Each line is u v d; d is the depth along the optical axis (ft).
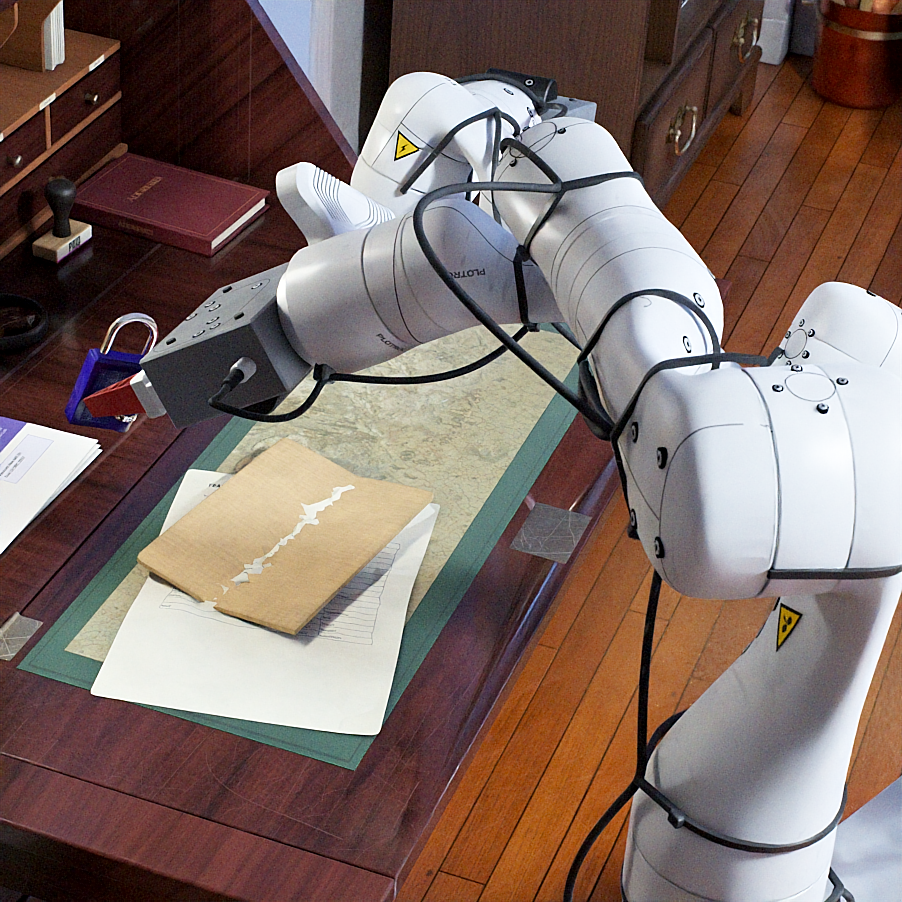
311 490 6.048
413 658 5.542
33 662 5.434
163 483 6.089
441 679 5.486
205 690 5.385
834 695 3.097
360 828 5.040
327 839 5.004
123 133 7.667
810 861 3.263
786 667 3.150
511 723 9.221
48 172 7.225
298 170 4.139
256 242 7.225
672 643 9.723
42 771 5.125
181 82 7.482
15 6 6.759
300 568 5.756
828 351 4.426
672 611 9.910
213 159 7.592
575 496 6.167
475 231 3.990
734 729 3.207
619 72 11.384
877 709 9.445
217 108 7.484
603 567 10.150
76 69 7.275
